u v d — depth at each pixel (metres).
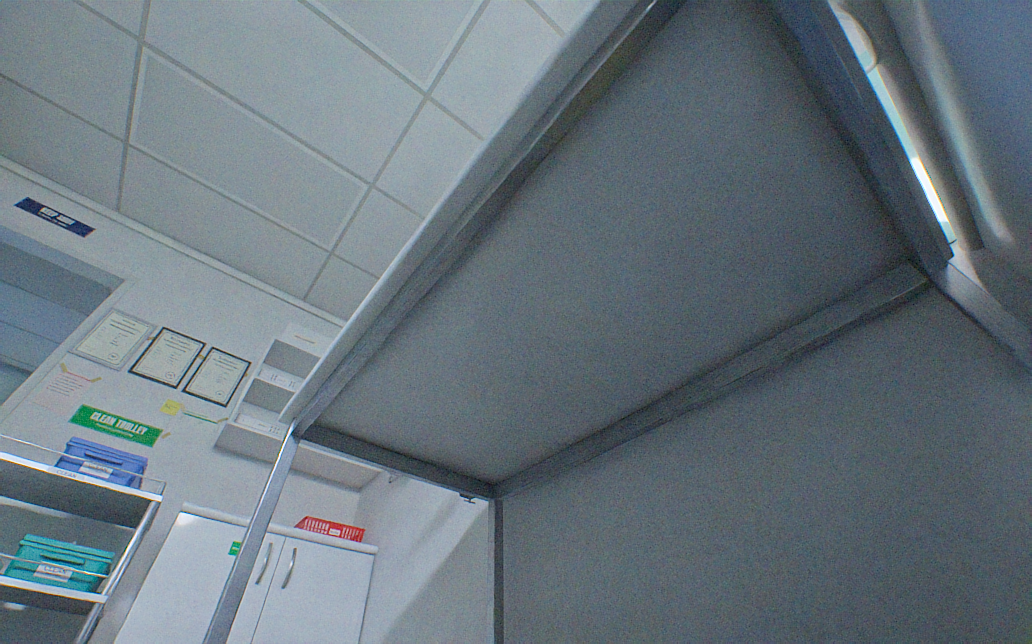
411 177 2.263
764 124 0.499
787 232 0.611
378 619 1.584
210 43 1.795
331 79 1.910
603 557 0.931
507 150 0.528
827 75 0.414
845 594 0.573
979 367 0.565
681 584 0.767
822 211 0.584
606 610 0.863
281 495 2.120
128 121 2.031
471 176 0.553
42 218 2.113
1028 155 0.372
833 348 0.743
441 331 0.773
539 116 0.497
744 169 0.541
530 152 0.479
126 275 2.237
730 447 0.816
